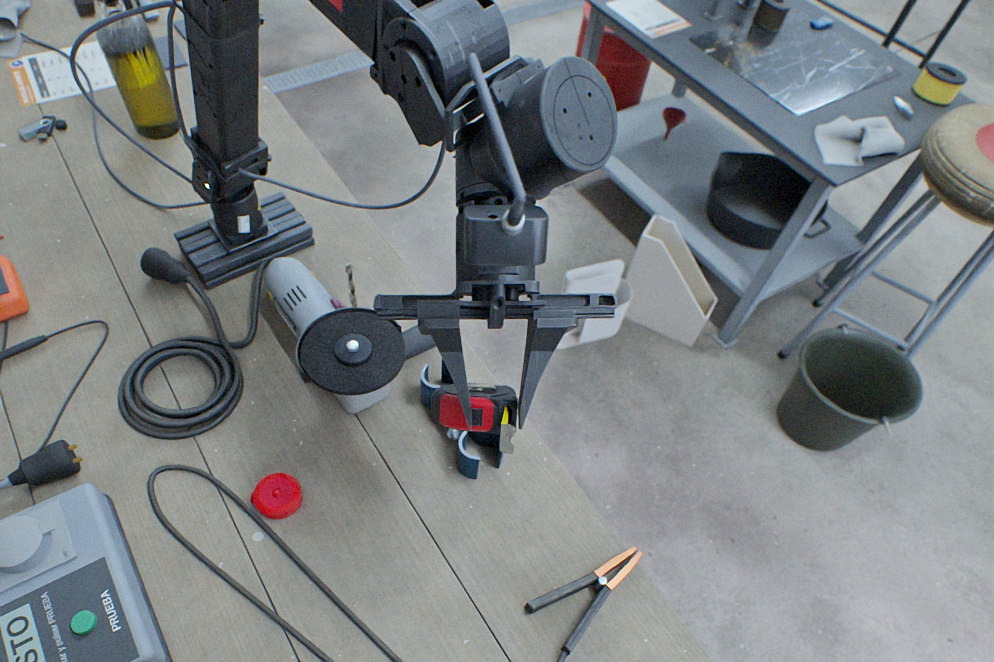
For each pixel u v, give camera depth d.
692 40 1.703
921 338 1.672
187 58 1.075
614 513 1.674
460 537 0.654
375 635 0.595
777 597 1.576
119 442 0.694
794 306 2.079
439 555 0.643
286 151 0.960
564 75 0.345
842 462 1.783
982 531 1.691
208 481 0.675
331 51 2.735
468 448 0.708
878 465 1.782
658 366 1.930
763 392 1.896
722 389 1.895
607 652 0.601
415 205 2.255
